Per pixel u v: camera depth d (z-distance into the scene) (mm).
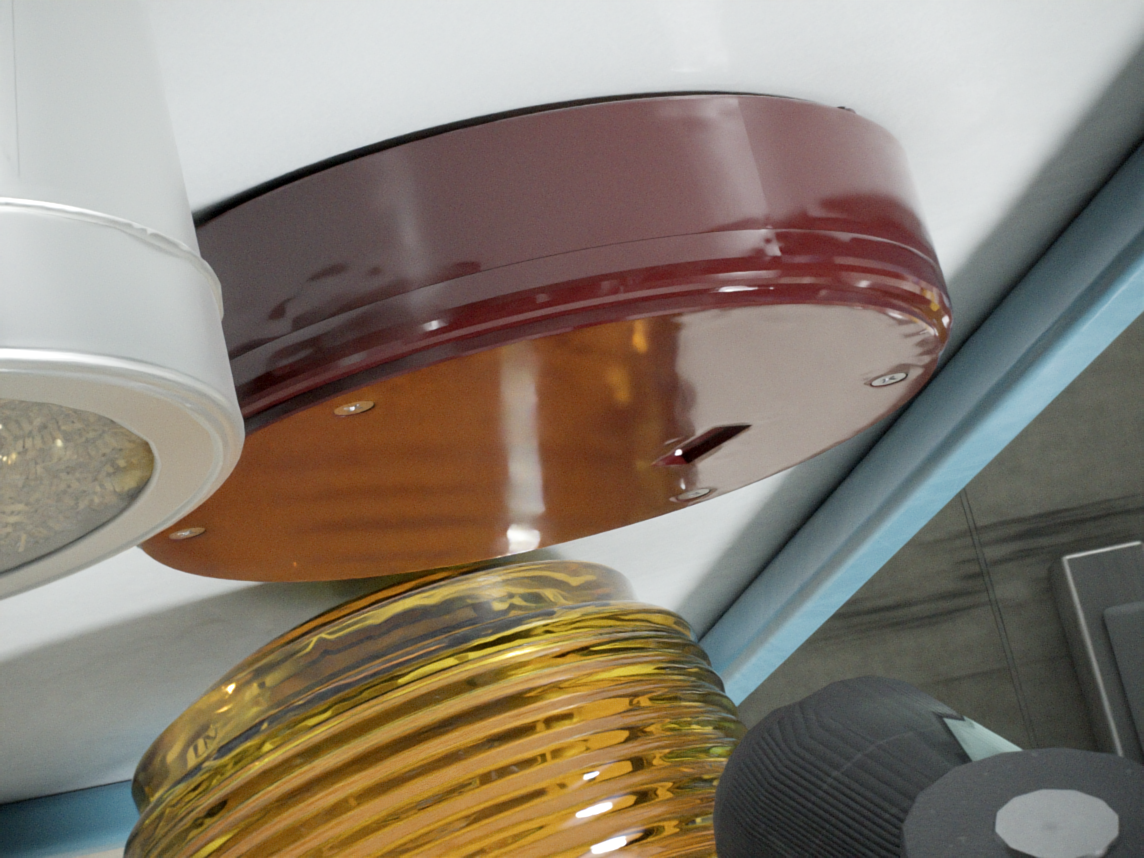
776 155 296
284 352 287
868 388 332
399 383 287
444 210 285
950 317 321
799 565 498
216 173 286
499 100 286
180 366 199
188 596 444
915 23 292
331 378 286
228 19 253
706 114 293
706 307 288
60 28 201
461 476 327
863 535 465
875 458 451
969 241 366
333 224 287
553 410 310
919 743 239
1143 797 228
